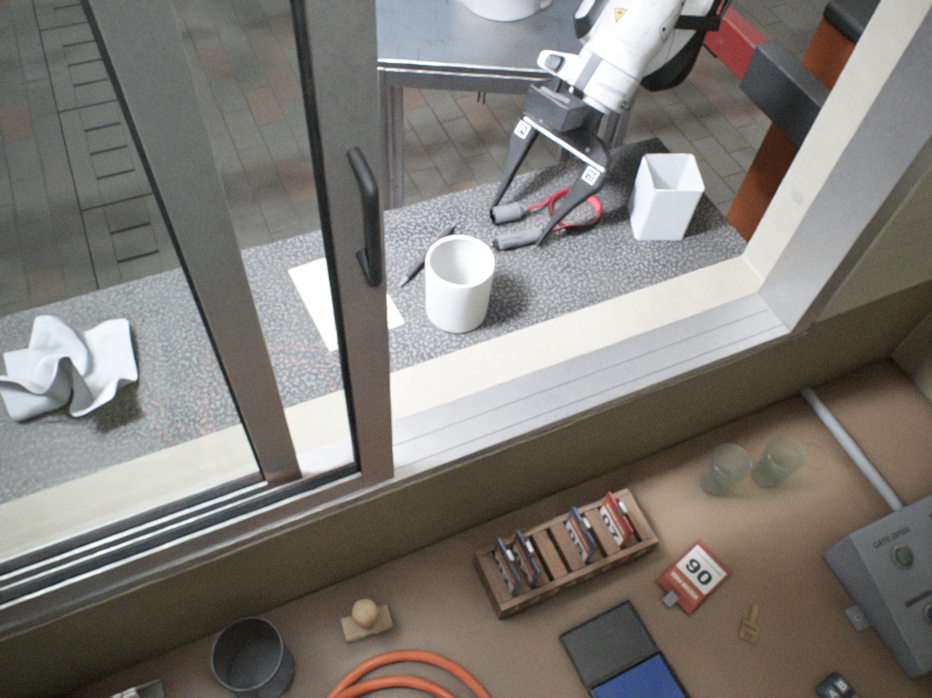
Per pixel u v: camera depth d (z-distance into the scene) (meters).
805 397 1.202
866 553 1.001
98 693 0.925
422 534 1.014
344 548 0.936
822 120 0.887
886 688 0.980
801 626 1.019
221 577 0.849
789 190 0.970
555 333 0.997
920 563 1.009
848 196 0.841
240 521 0.774
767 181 1.683
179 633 0.930
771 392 1.166
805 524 1.101
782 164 1.626
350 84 0.412
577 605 1.017
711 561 1.058
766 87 1.487
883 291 1.015
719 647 0.997
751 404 1.172
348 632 0.965
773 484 1.135
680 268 1.084
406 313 1.012
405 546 1.024
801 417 1.204
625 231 1.119
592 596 1.025
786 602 1.036
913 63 0.722
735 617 1.020
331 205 0.478
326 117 0.423
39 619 0.750
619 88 0.981
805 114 1.418
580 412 0.912
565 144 1.045
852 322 1.063
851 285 0.948
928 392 1.237
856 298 0.993
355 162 0.442
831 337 1.077
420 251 1.074
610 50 0.966
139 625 0.860
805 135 1.433
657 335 0.981
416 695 0.944
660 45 0.974
